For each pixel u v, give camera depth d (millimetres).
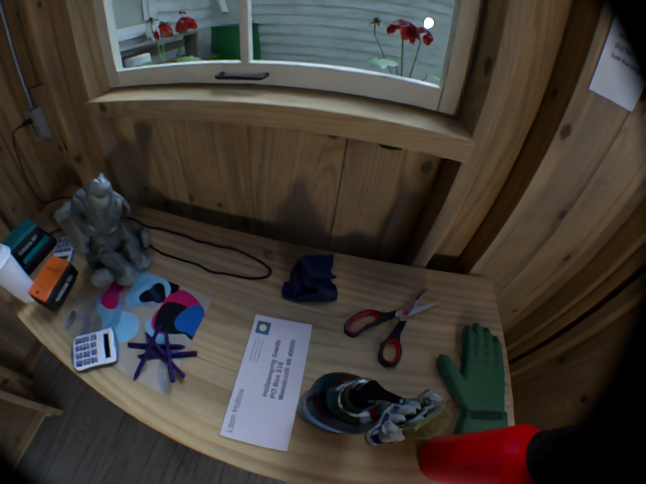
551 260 457
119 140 627
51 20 431
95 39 449
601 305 359
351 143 469
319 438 272
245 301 464
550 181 354
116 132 609
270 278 506
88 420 732
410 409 247
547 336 512
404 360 359
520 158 355
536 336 564
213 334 409
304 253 555
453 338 375
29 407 557
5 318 773
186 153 602
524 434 111
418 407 253
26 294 382
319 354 383
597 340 338
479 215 467
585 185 318
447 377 310
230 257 545
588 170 299
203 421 288
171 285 483
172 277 499
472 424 233
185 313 437
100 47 472
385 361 354
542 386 473
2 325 749
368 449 251
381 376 343
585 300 402
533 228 430
